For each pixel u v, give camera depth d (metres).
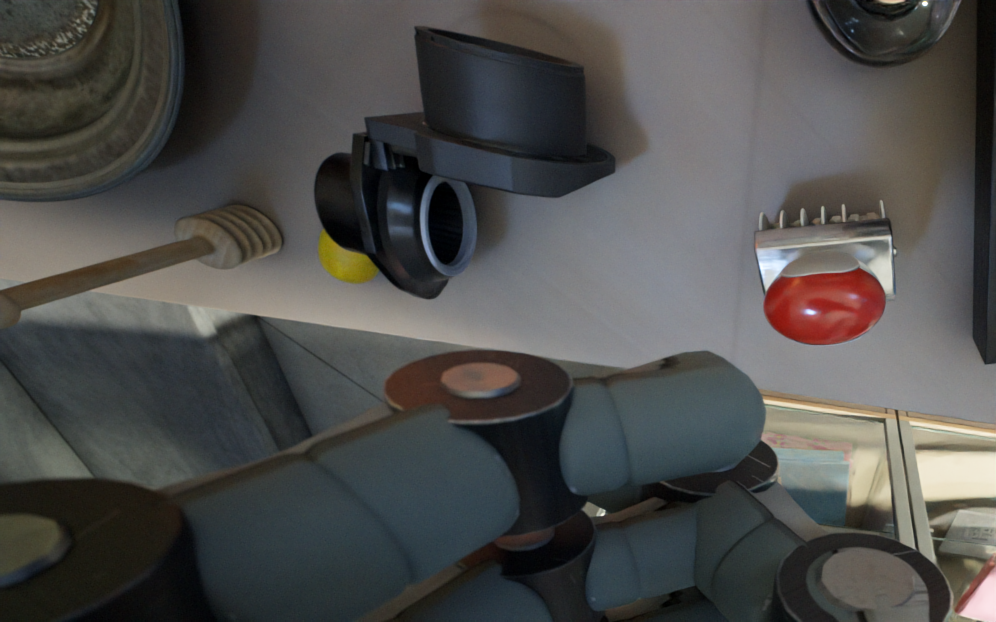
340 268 0.239
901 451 1.068
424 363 0.052
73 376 1.067
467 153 0.178
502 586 0.059
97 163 0.203
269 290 0.262
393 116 0.186
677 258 0.256
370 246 0.194
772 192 0.239
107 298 0.972
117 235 0.245
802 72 0.213
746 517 0.069
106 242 0.247
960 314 0.275
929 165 0.233
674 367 0.059
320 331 1.162
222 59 0.206
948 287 0.266
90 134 0.201
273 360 1.192
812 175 0.235
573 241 0.251
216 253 0.227
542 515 0.055
